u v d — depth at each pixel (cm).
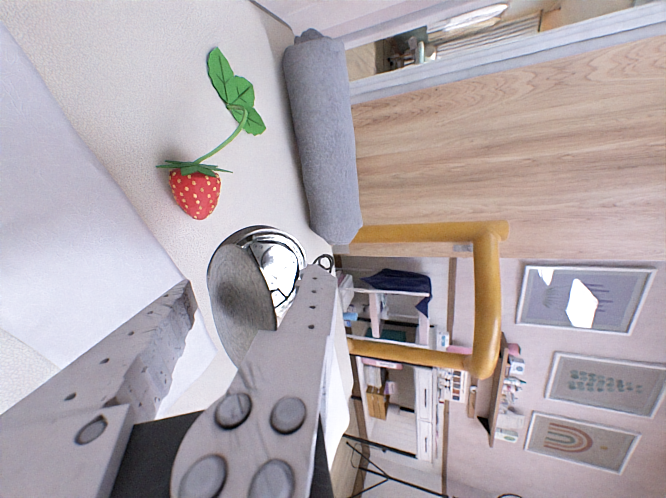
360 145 146.9
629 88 103.1
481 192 135.0
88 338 12.5
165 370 7.9
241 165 22.5
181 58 17.3
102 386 5.9
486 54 116.7
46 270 11.2
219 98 20.2
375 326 176.3
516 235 137.2
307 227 34.1
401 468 293.2
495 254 86.6
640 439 183.7
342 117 28.1
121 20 14.0
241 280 8.4
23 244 10.6
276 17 28.3
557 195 124.4
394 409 237.4
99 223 13.0
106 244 13.3
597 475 209.6
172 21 16.7
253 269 7.9
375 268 198.4
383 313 191.7
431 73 125.3
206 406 19.6
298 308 8.5
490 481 257.3
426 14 46.2
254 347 5.7
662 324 149.1
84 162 12.3
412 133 135.4
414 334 212.8
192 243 18.3
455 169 135.0
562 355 174.2
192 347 17.9
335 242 34.2
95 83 13.0
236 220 22.1
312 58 25.2
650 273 139.0
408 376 234.8
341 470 247.9
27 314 10.8
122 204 13.8
